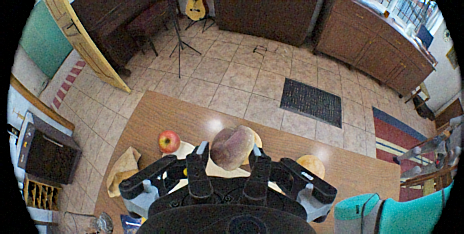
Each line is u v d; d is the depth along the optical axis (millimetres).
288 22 1464
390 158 1042
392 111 1325
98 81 1581
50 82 1807
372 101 1392
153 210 55
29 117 397
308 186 78
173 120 415
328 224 274
